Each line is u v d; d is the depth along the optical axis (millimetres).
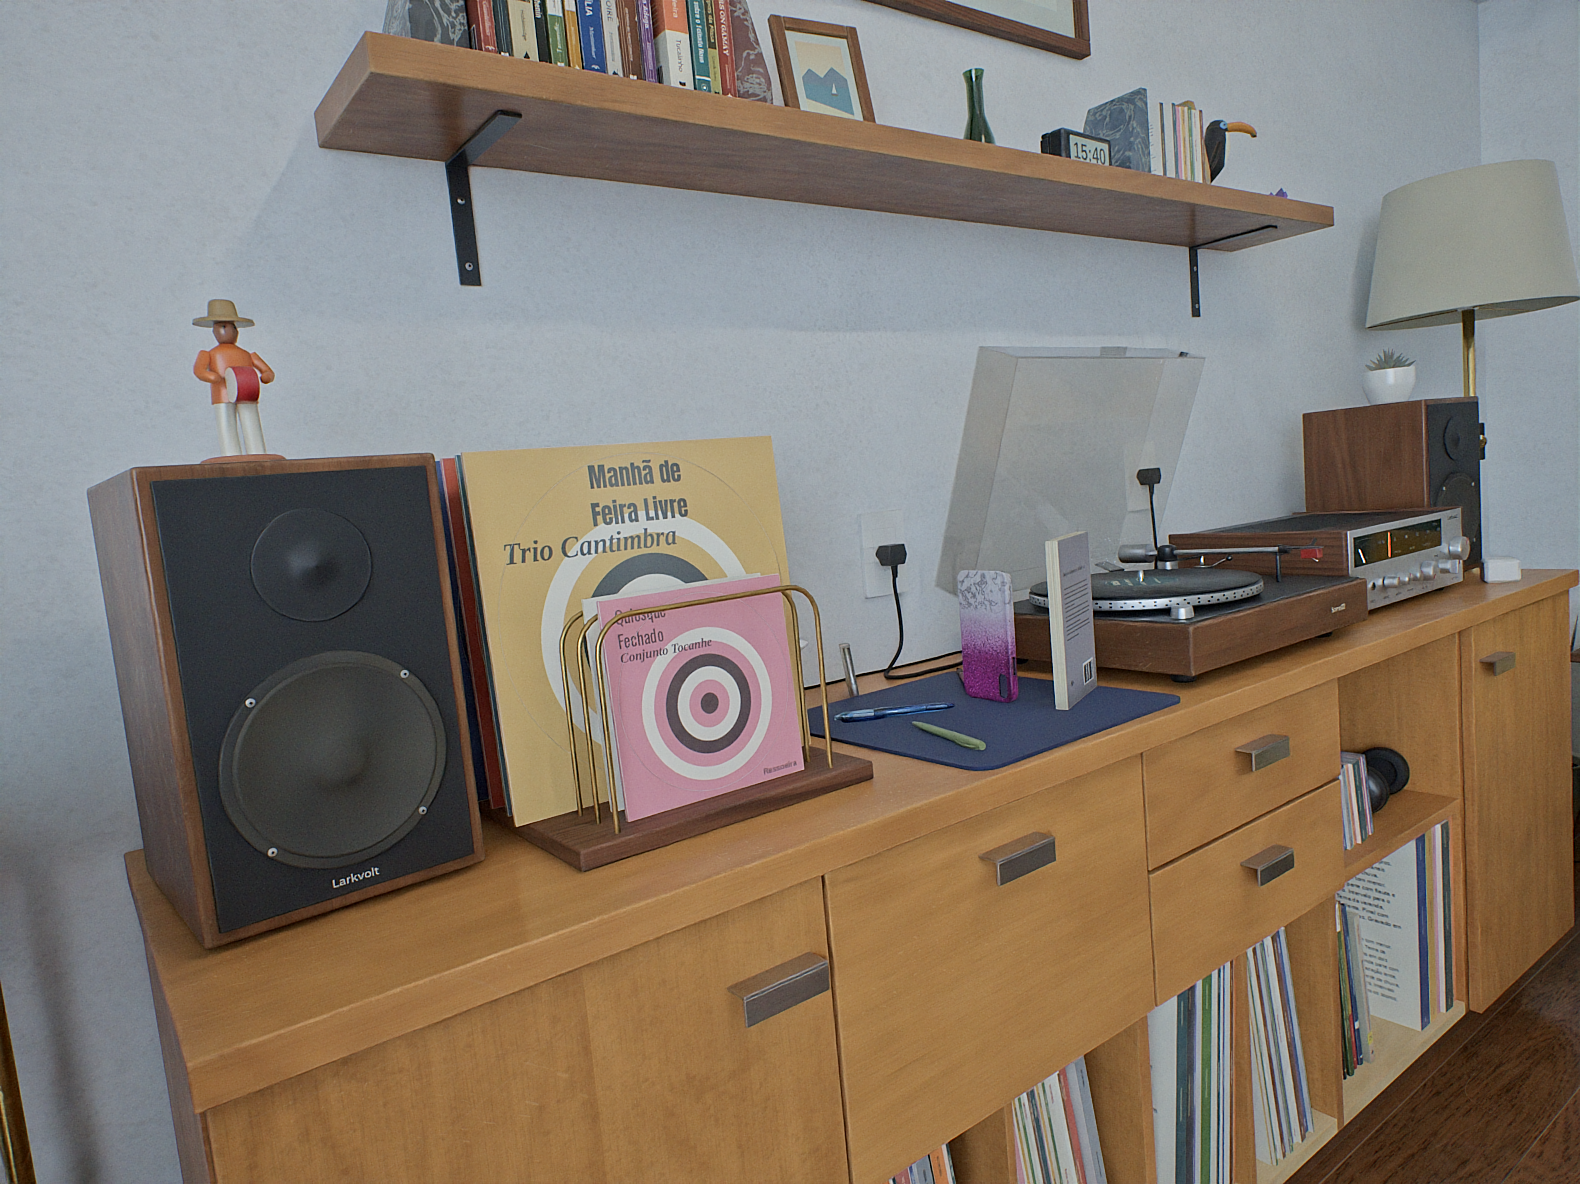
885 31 1463
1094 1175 1095
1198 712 1117
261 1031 575
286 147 1004
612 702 827
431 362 1093
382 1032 607
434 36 930
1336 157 2256
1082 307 1744
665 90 1028
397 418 1074
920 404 1524
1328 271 2249
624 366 1230
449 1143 646
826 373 1416
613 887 742
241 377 747
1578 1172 1428
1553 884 1839
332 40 1026
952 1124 921
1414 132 2483
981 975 938
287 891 706
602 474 904
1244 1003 1260
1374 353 2390
